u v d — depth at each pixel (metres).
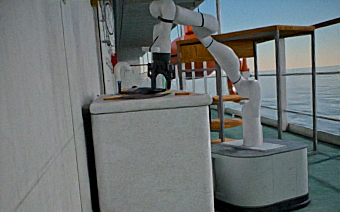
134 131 1.708
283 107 4.739
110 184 1.725
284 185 2.070
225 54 2.035
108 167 1.714
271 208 2.038
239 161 2.006
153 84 1.816
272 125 5.287
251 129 2.187
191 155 1.752
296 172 2.102
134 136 1.711
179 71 3.747
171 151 1.739
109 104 1.671
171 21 1.715
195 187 1.773
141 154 1.724
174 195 1.766
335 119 3.619
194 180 1.768
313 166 3.008
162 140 1.728
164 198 1.762
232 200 2.072
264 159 1.993
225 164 2.081
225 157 2.074
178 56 3.728
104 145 1.700
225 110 7.566
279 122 3.064
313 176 2.735
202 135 1.747
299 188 2.123
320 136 4.035
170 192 1.762
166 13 1.684
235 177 2.034
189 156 1.752
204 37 1.983
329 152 3.451
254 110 2.173
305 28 3.203
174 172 1.753
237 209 2.051
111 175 1.720
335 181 2.582
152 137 1.721
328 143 3.851
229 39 3.286
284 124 4.767
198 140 1.747
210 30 1.927
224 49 2.038
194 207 1.784
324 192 2.374
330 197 2.277
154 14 1.723
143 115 1.704
